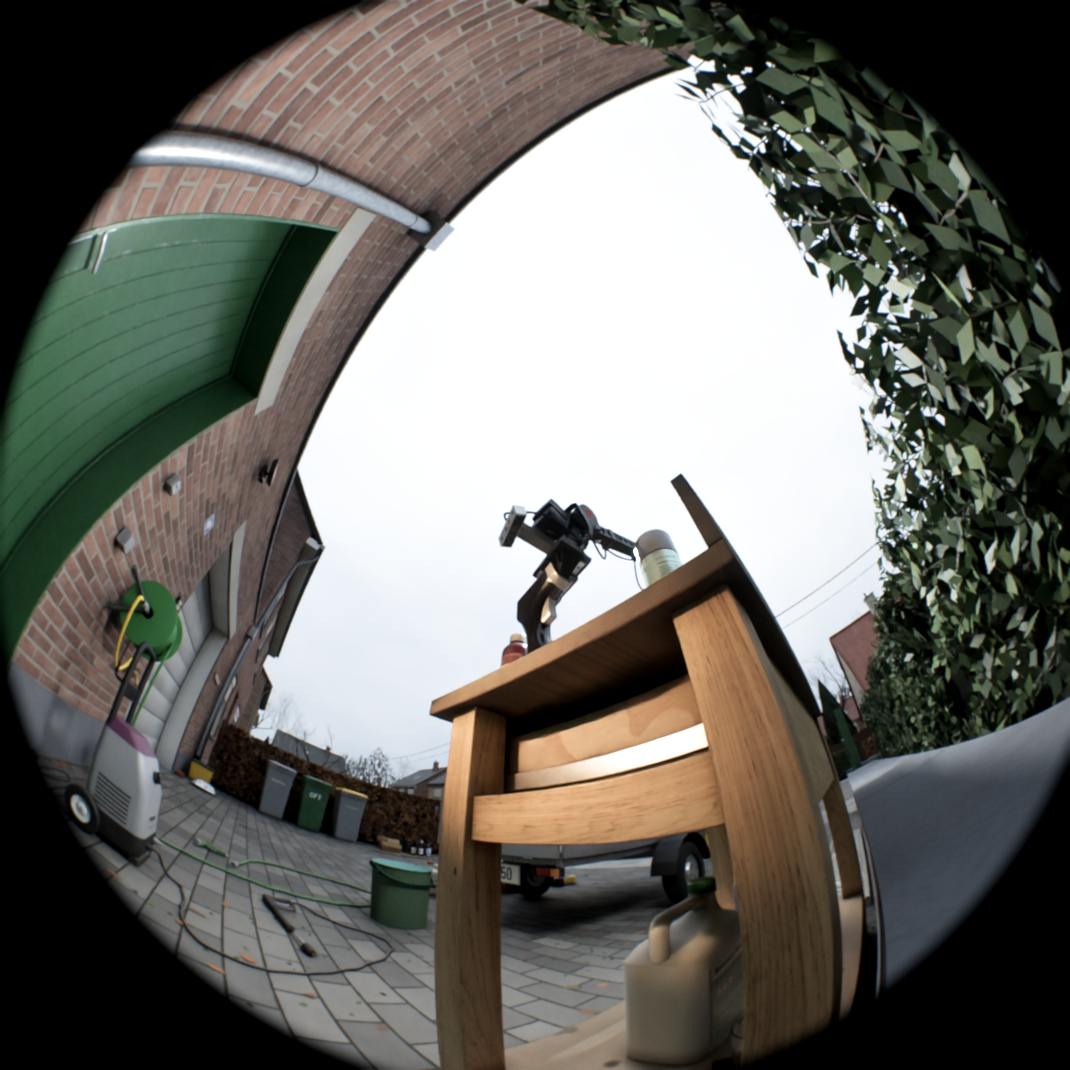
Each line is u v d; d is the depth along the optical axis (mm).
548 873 982
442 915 207
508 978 390
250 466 1624
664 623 304
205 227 325
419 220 1107
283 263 828
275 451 1914
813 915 60
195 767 1868
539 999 273
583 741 351
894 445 280
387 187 775
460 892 224
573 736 366
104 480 417
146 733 1149
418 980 289
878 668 898
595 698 414
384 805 4216
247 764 2906
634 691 405
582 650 329
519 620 514
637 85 714
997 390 79
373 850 2908
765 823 129
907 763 388
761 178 158
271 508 2577
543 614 494
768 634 336
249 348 1046
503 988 324
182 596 1307
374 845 3485
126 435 522
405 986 239
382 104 308
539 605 504
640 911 1066
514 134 930
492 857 282
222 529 1629
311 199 523
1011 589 113
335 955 272
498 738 417
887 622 623
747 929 79
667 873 1116
